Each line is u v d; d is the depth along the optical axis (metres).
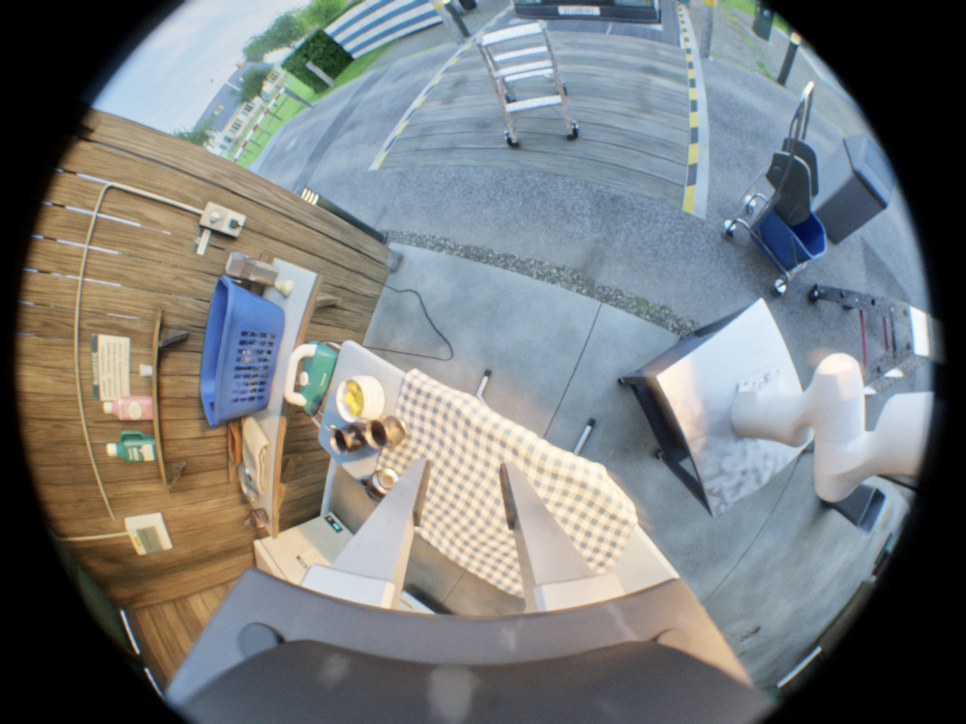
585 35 1.220
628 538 0.403
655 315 1.138
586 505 0.446
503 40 0.753
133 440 0.459
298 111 3.996
